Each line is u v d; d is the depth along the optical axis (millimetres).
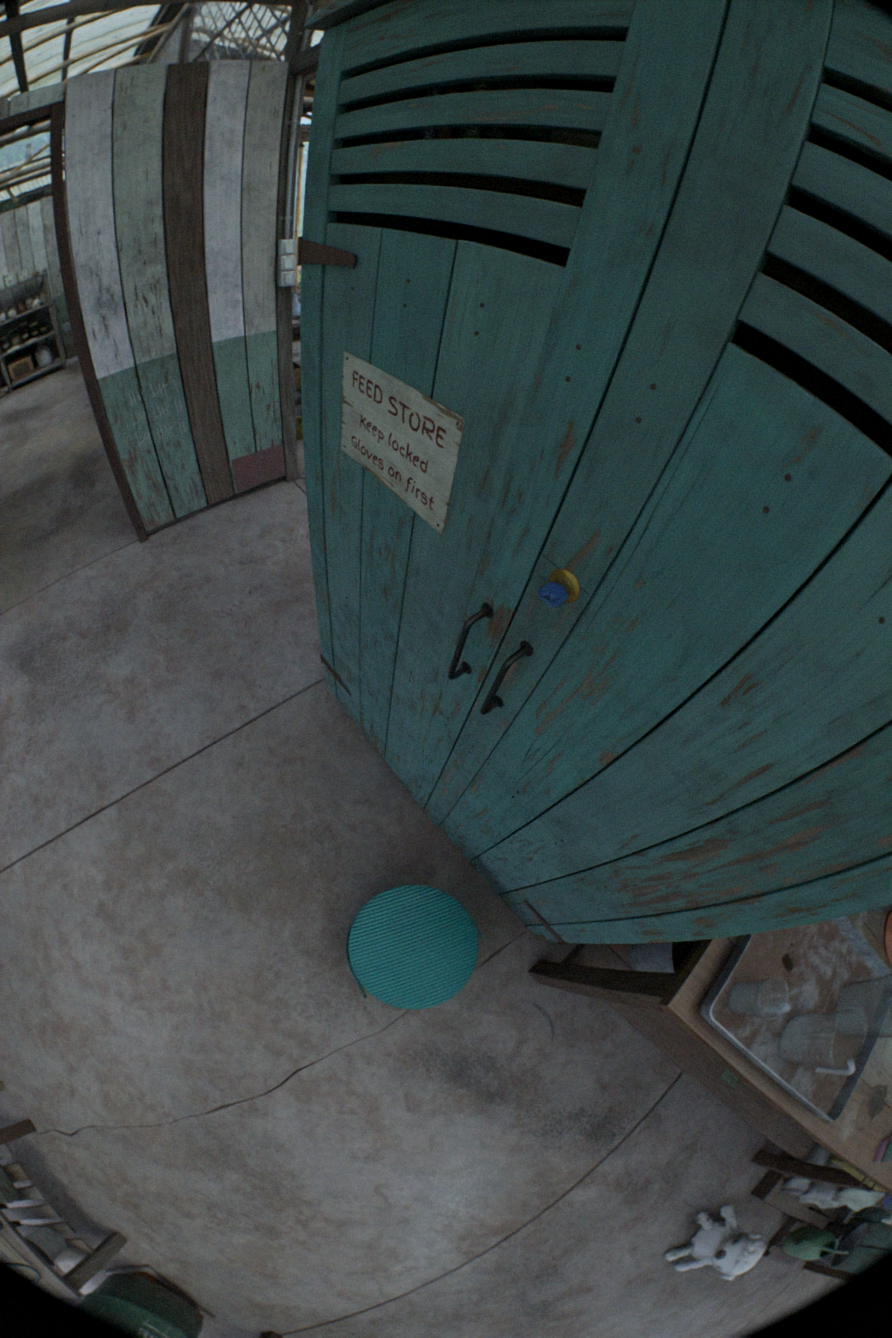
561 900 829
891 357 132
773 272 189
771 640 289
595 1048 966
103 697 1435
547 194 273
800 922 336
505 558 495
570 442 355
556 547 428
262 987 984
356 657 1097
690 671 368
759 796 349
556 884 809
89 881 1032
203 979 955
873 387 152
